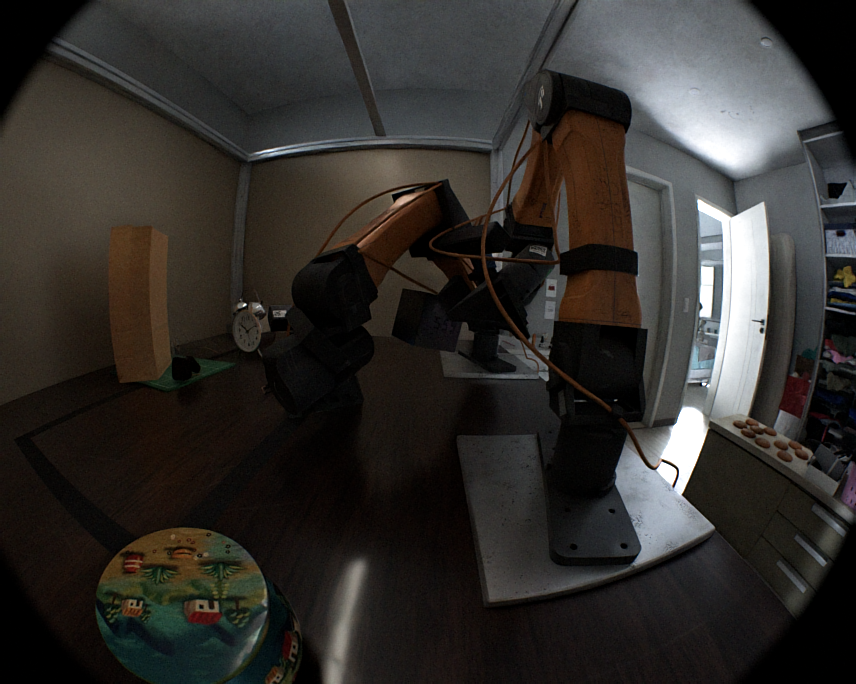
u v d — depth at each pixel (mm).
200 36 634
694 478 946
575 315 202
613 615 89
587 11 577
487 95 1545
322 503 210
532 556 145
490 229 301
